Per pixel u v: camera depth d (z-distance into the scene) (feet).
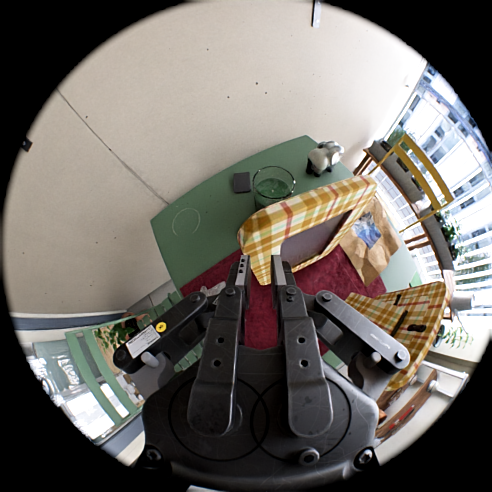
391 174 2.234
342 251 0.961
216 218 1.100
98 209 0.820
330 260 0.930
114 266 1.552
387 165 2.194
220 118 0.898
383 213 0.983
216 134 1.030
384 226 0.996
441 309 0.205
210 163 1.302
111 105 0.316
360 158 3.231
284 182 0.938
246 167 1.214
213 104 0.749
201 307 0.215
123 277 1.921
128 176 0.840
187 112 0.709
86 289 1.346
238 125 1.047
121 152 0.638
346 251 0.953
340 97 1.025
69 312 1.232
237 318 0.191
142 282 2.540
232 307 0.212
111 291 1.951
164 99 0.522
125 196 0.964
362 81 0.749
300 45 0.374
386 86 0.763
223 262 0.999
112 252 1.339
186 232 1.088
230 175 1.200
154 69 0.291
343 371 2.465
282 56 0.482
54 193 0.353
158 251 2.058
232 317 0.194
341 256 0.953
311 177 1.154
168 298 1.787
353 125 1.662
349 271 0.927
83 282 1.207
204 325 0.232
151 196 1.185
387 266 0.918
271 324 0.878
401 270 0.893
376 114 1.477
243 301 0.251
